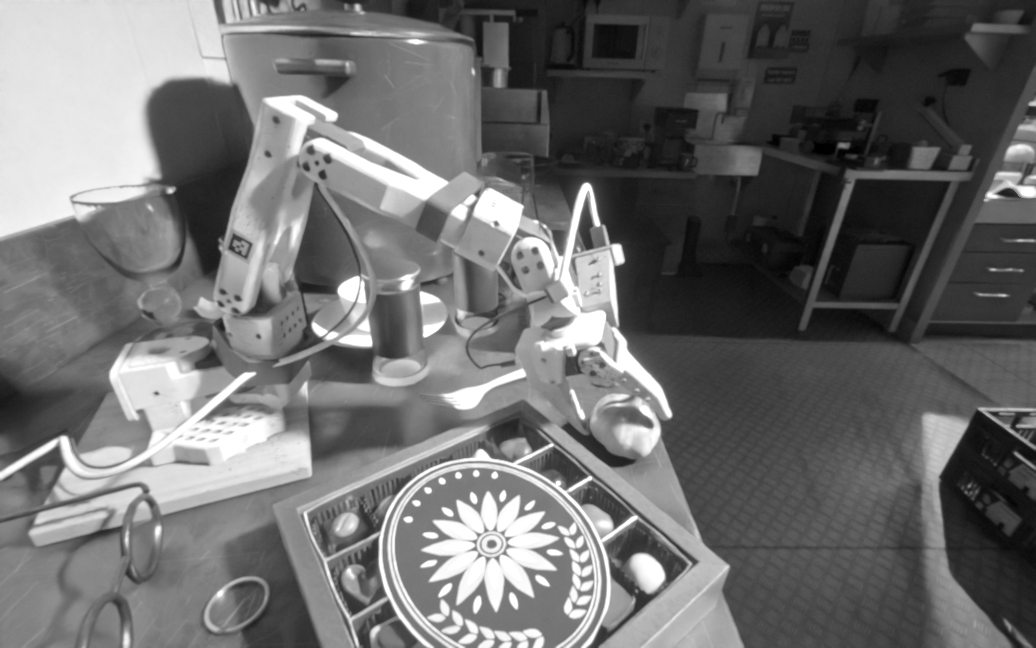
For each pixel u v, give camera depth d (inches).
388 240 24.29
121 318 21.55
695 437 72.57
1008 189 91.11
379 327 17.05
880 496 63.03
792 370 90.48
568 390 14.91
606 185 132.51
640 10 113.87
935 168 90.23
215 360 14.06
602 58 105.37
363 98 21.19
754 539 56.53
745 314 112.07
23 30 17.87
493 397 17.79
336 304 23.18
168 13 25.26
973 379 89.35
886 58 108.64
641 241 94.56
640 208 114.33
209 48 28.44
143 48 23.61
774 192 134.11
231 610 10.52
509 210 12.19
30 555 11.57
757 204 135.59
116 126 22.10
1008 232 92.00
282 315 13.56
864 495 63.11
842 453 70.27
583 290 14.33
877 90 111.19
